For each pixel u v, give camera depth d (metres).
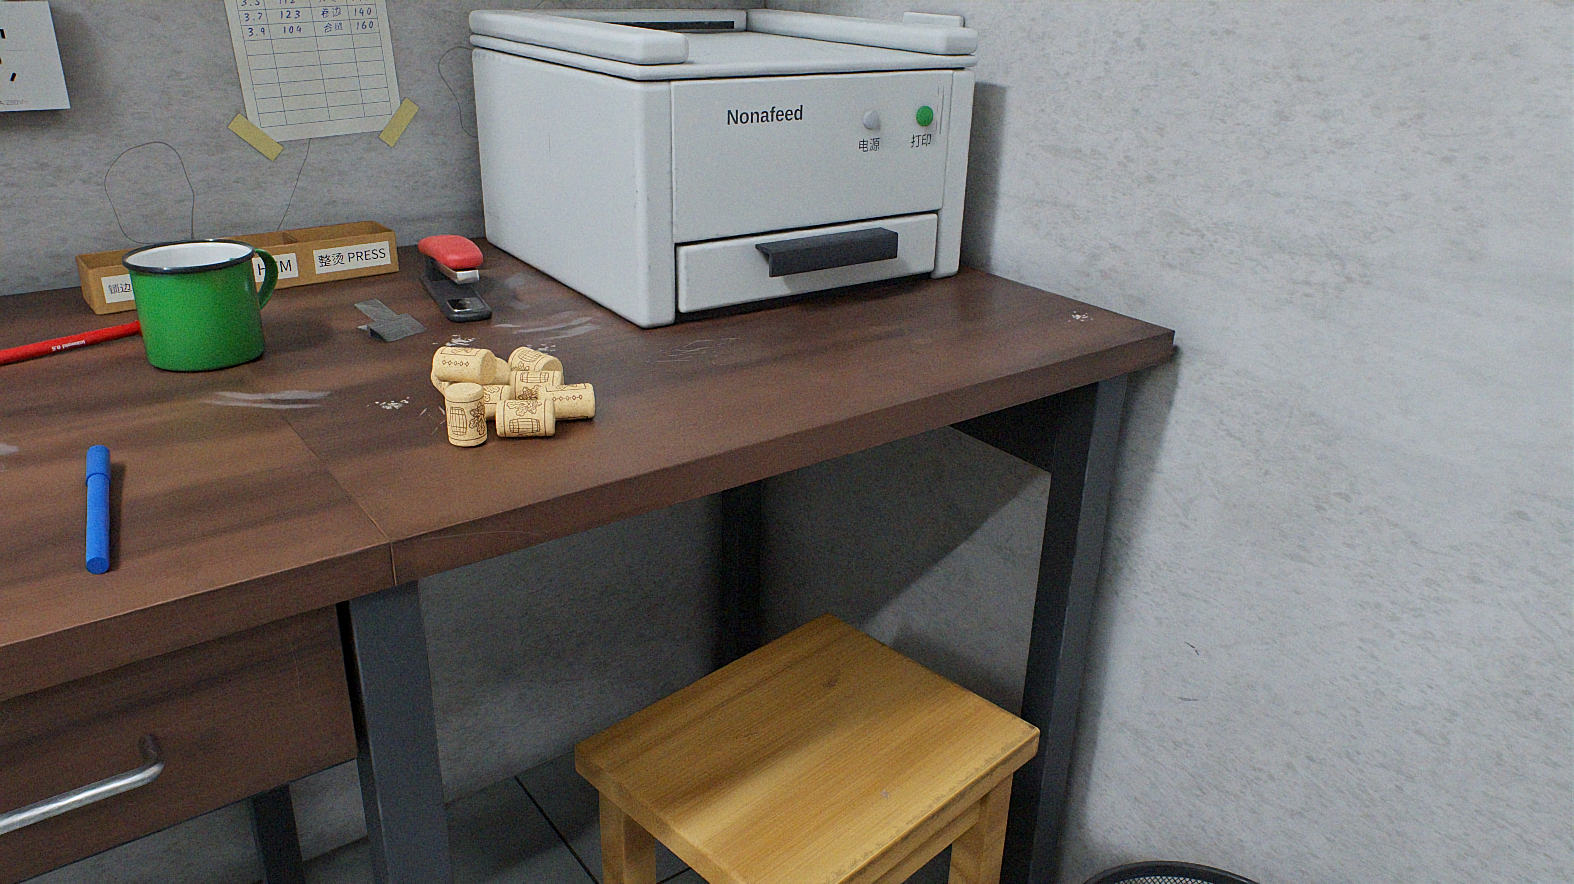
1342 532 0.927
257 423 0.747
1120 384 1.002
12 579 0.559
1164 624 1.095
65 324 0.926
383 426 0.748
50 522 0.614
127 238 1.057
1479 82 0.776
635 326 0.961
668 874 1.388
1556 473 0.789
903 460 1.361
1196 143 0.959
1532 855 0.859
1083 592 1.078
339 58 1.115
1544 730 0.832
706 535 1.612
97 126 1.014
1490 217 0.789
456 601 1.399
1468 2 0.771
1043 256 1.119
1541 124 0.752
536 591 1.466
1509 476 0.815
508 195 1.131
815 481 1.520
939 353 0.916
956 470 1.289
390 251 1.087
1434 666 0.889
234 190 1.098
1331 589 0.946
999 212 1.153
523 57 1.048
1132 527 1.102
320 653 0.626
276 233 1.071
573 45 0.945
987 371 0.879
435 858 0.718
